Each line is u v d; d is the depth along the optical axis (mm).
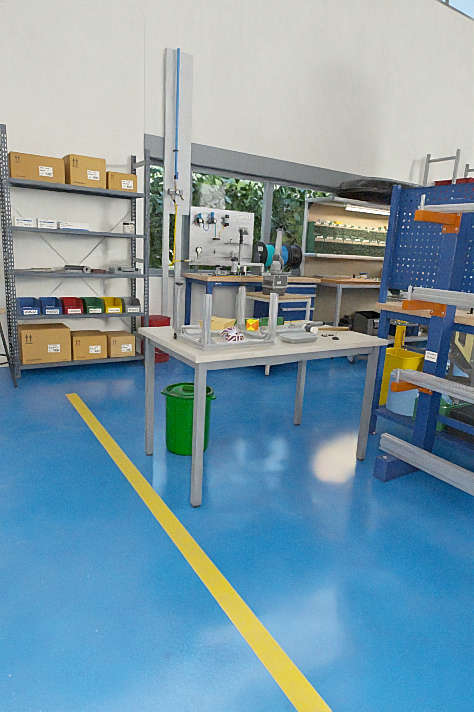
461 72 6551
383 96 5873
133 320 4747
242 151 4978
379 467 2475
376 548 1896
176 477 2379
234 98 4791
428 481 2496
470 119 6888
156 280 4783
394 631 1481
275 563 1769
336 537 1954
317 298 5880
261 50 4831
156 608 1517
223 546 1852
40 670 1276
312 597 1606
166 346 2149
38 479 2279
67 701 1195
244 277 4696
